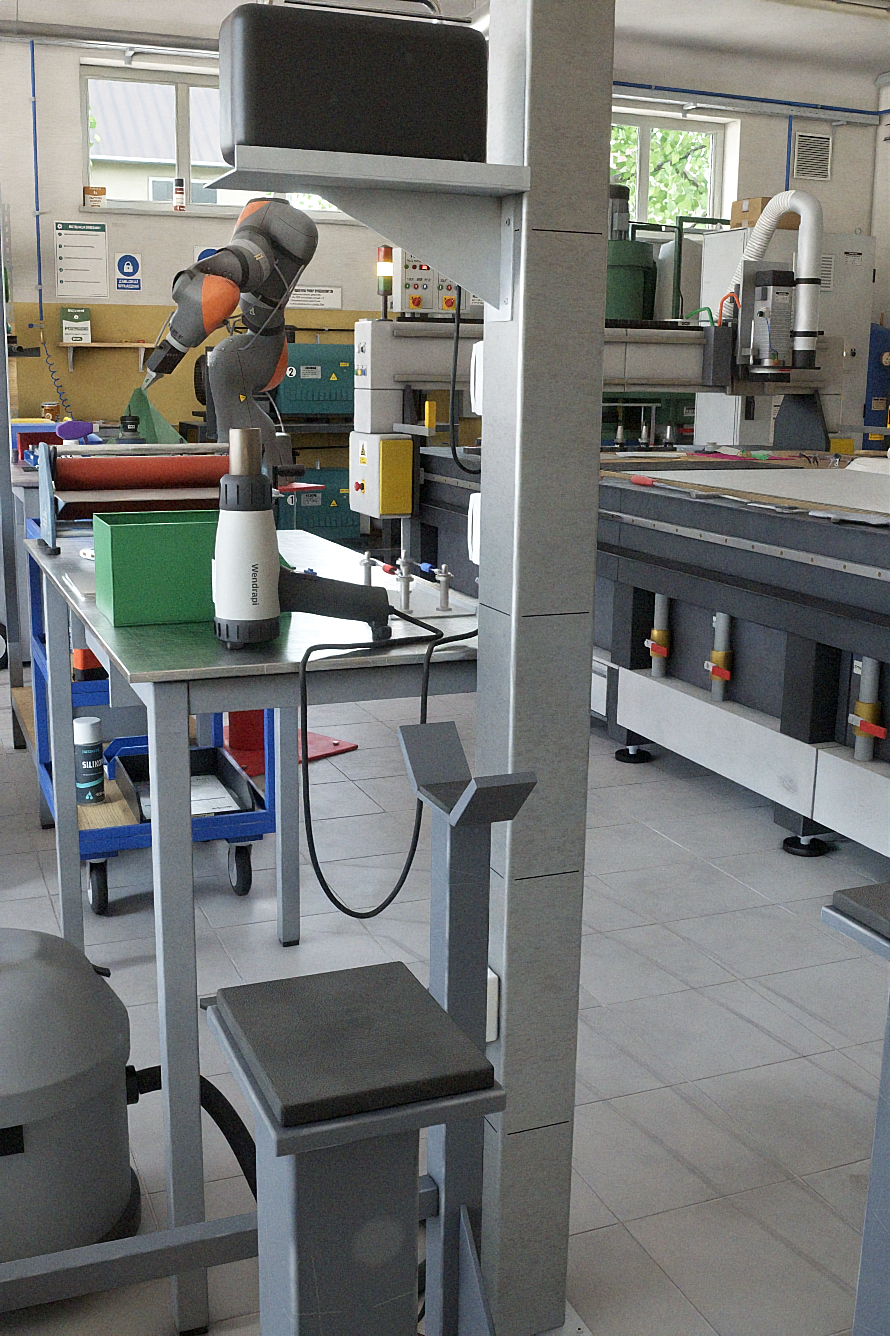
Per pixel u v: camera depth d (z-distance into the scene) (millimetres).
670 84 8720
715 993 2638
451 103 1320
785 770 3389
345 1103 268
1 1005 1616
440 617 1786
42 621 3398
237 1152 1847
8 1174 1611
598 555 4186
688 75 8754
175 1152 1606
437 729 1207
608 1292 1766
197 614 1724
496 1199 1613
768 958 2799
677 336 5847
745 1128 2161
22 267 7478
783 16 7781
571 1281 1787
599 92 1373
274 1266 300
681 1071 2339
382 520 7967
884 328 9179
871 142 9380
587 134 1377
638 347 5787
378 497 5381
